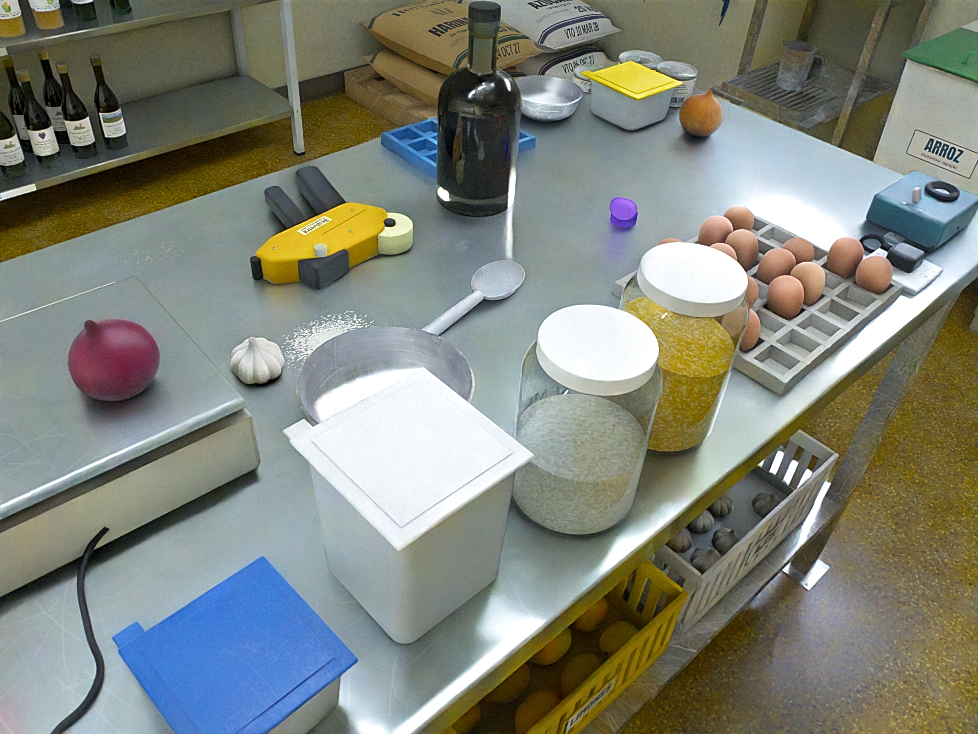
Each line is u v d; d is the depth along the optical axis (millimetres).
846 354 969
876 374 2327
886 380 1439
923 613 1734
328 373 853
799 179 1301
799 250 1038
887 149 2443
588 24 3391
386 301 998
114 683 617
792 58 2595
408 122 3300
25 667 623
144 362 684
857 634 1687
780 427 869
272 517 743
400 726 605
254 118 2917
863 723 1543
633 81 1390
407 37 3180
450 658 649
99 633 648
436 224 1138
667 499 785
